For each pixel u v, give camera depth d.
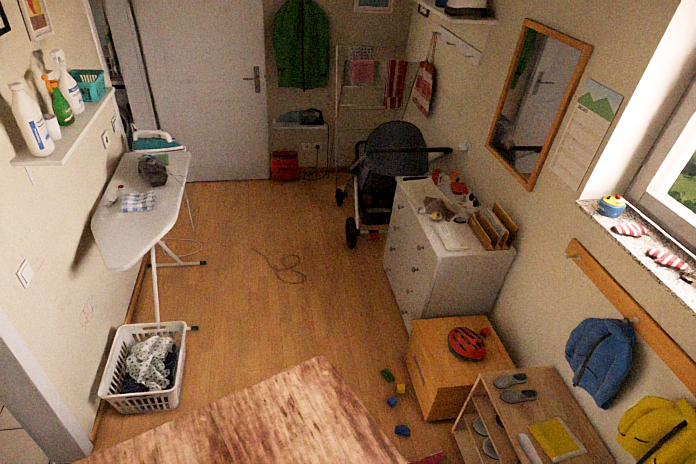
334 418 1.539
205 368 2.474
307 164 4.314
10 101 1.569
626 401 1.575
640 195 1.666
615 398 1.626
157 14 3.140
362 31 3.578
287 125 3.844
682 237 1.532
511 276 2.287
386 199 3.759
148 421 2.205
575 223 1.792
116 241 2.024
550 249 1.960
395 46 3.696
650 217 1.657
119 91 3.851
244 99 3.655
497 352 2.235
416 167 2.869
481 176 2.551
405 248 2.650
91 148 2.286
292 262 3.251
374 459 1.432
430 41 3.200
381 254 3.389
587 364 1.612
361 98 3.951
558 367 1.944
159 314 2.771
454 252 2.157
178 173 2.551
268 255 3.298
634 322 1.500
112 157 2.596
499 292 2.415
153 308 2.808
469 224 2.347
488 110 2.435
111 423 2.185
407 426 2.266
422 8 3.291
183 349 2.430
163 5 3.114
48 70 1.695
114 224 2.126
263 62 3.492
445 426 2.279
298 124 3.876
